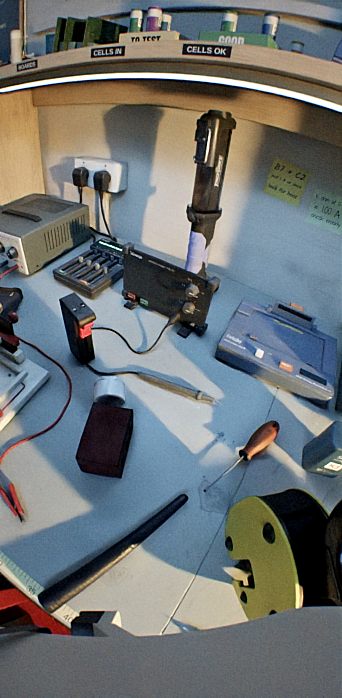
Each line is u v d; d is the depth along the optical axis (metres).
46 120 0.584
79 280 0.523
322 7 0.203
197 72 0.208
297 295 0.594
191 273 0.422
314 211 0.460
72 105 0.527
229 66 0.192
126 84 0.416
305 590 0.146
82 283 0.521
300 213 0.477
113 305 0.529
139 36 0.225
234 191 0.516
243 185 0.498
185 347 0.475
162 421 0.378
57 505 0.285
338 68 0.138
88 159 0.587
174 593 0.234
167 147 0.515
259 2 0.235
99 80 0.427
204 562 0.260
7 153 0.555
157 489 0.314
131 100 0.437
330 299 0.556
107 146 0.572
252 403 0.412
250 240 0.571
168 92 0.399
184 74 0.215
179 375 0.434
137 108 0.478
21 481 0.296
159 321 0.512
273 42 0.185
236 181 0.500
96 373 0.419
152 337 0.483
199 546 0.272
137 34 0.223
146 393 0.406
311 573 0.145
